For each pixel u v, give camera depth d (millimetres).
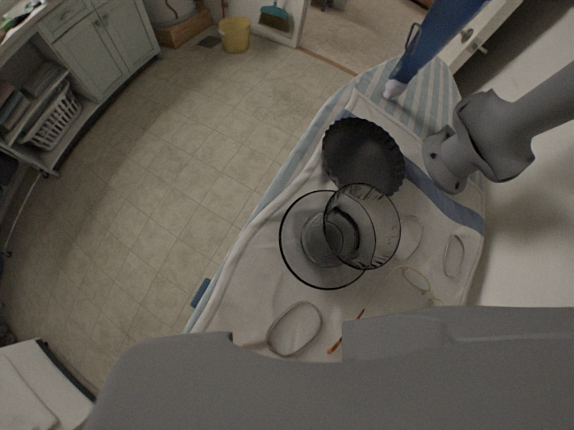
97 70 865
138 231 1017
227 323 190
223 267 202
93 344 819
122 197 1045
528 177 229
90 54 745
